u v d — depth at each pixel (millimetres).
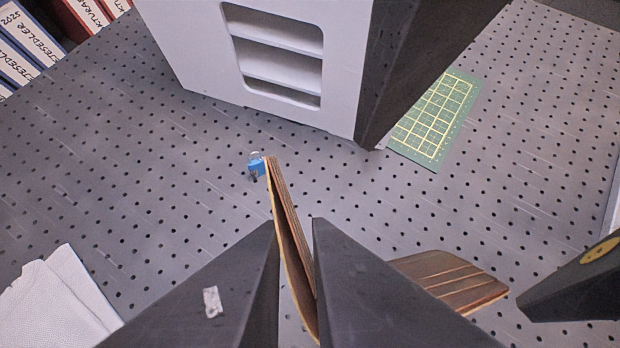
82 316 348
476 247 403
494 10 102
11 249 397
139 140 471
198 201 430
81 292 371
